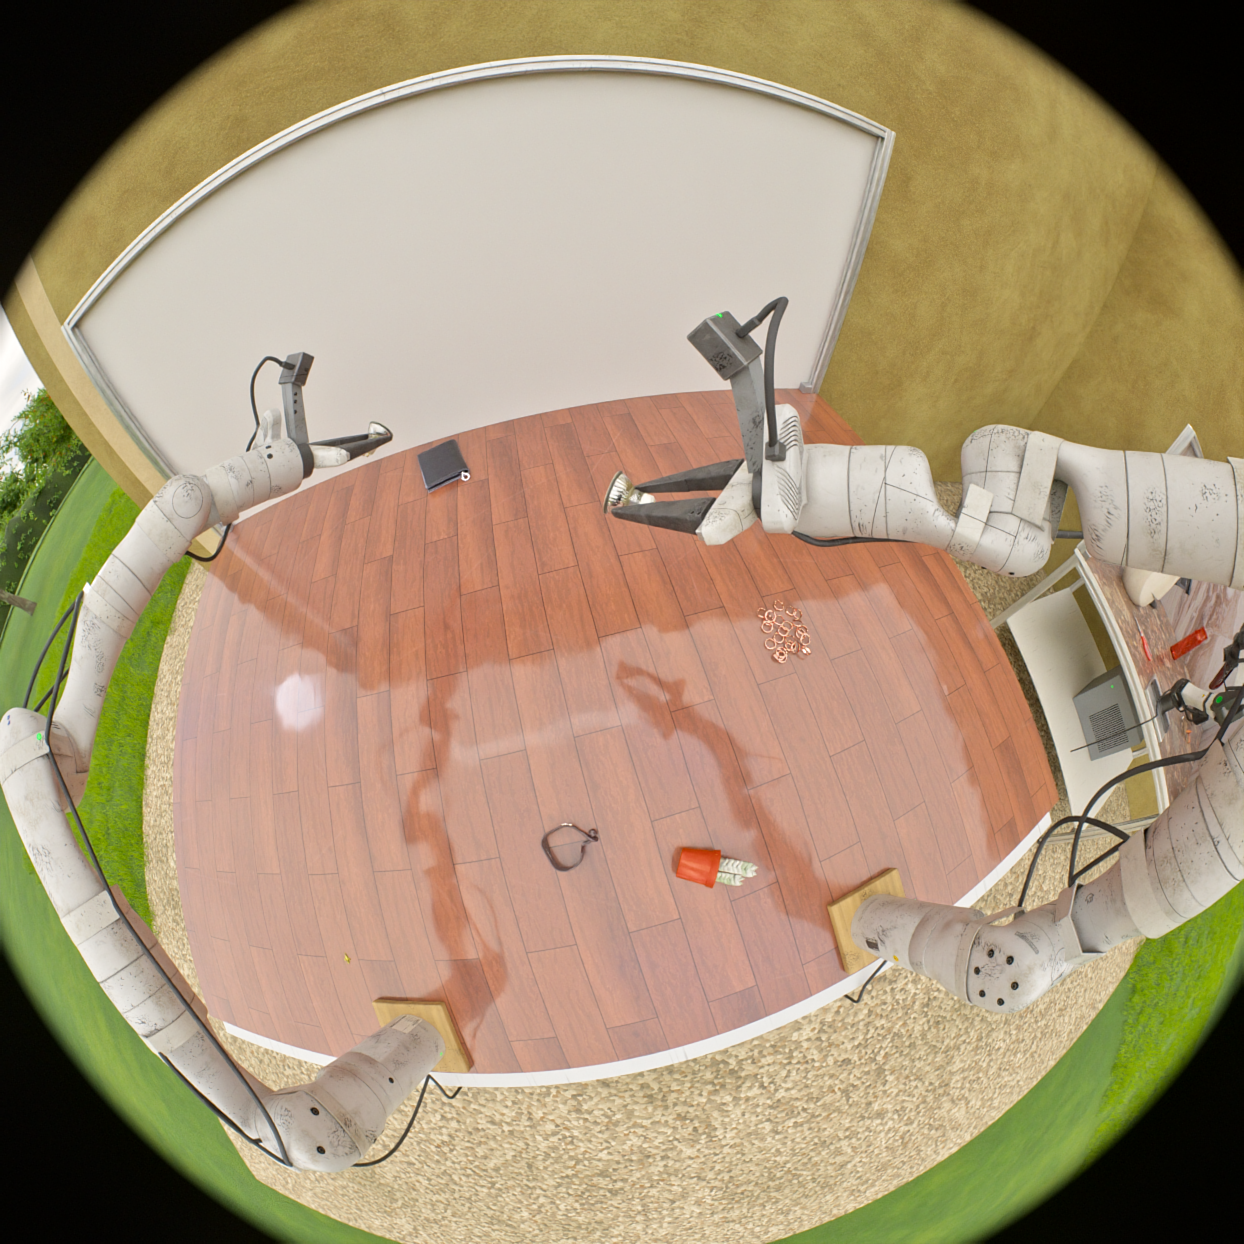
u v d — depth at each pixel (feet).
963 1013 2.261
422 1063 0.822
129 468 1.997
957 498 6.233
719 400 3.110
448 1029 1.080
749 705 1.905
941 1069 1.855
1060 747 3.187
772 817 1.655
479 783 1.710
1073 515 4.479
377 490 2.600
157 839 2.807
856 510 0.785
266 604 2.136
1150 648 2.057
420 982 1.222
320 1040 0.908
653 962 1.351
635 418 2.937
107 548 5.935
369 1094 0.491
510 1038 1.127
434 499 2.527
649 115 1.003
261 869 1.352
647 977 1.315
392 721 1.824
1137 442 2.470
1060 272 1.792
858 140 1.024
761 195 1.575
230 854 1.345
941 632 2.105
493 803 1.670
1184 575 0.212
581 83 0.741
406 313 1.849
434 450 2.686
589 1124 2.005
